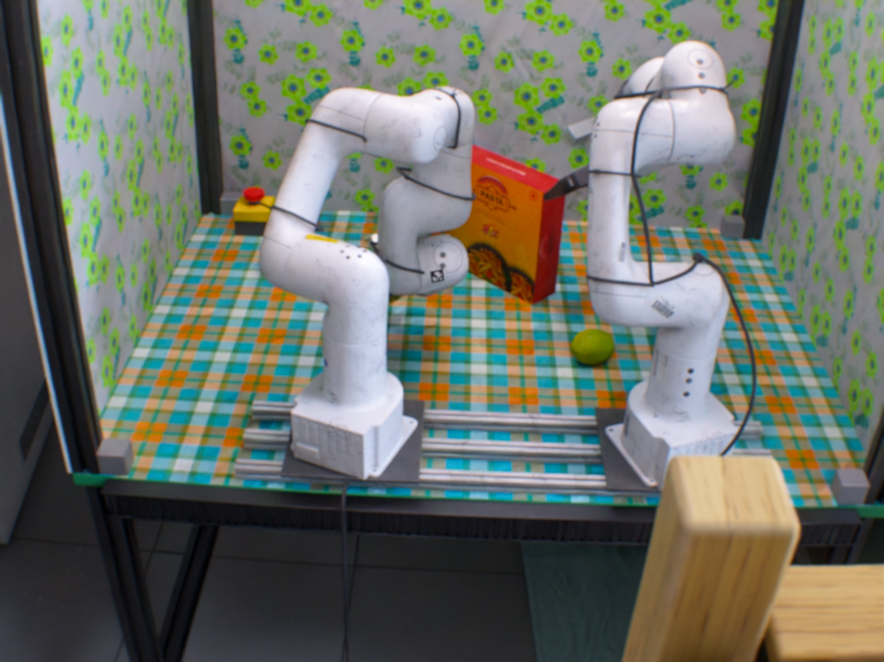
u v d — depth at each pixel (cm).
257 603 208.3
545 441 141.6
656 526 22.9
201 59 182.2
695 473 21.6
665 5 177.3
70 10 120.9
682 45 122.2
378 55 184.3
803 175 173.1
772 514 20.5
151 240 165.0
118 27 140.0
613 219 118.2
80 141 128.9
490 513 129.1
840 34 154.6
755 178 190.6
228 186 199.3
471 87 187.2
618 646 200.2
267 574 215.7
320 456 130.5
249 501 129.1
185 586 183.6
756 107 187.0
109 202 142.5
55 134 120.0
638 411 131.3
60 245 114.3
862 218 145.7
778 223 186.9
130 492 129.3
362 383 127.9
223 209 197.8
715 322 121.8
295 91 188.4
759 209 194.6
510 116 190.0
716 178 195.2
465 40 182.3
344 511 125.5
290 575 215.8
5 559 213.7
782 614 22.6
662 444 127.0
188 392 148.2
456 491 132.0
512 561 222.2
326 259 121.7
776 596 21.3
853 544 130.4
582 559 221.9
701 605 21.3
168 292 172.6
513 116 190.0
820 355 161.8
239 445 138.3
